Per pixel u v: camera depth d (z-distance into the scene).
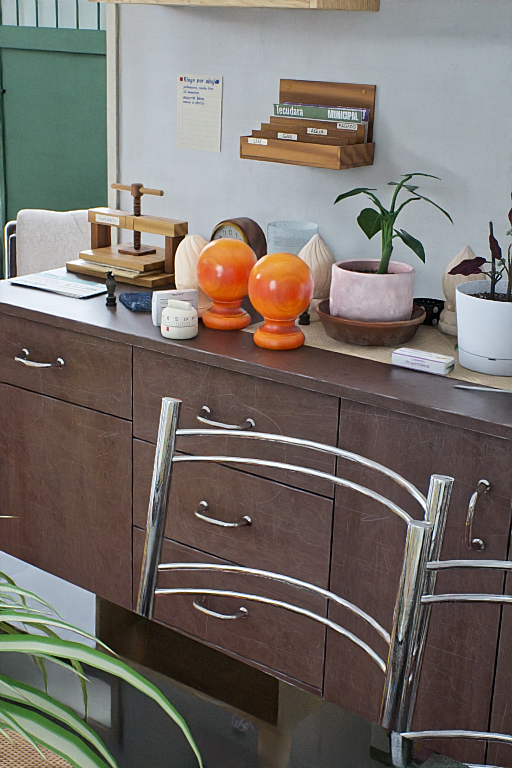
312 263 2.094
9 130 4.881
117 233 2.702
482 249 2.161
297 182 2.375
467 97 2.109
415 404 1.691
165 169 2.580
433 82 2.143
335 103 2.271
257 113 2.395
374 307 1.951
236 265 2.000
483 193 2.134
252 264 2.020
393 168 2.234
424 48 2.138
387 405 1.721
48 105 4.692
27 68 4.723
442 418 1.669
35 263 3.583
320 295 2.119
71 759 0.686
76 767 0.683
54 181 4.770
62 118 4.655
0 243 3.717
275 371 1.833
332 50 2.255
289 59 2.318
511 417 1.640
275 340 1.927
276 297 1.889
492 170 2.113
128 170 2.647
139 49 2.545
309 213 2.375
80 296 2.240
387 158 2.237
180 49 2.477
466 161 2.139
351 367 1.852
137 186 2.416
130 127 2.613
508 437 1.612
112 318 2.101
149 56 2.532
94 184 4.621
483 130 2.105
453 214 2.180
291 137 2.240
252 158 2.269
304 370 1.828
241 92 2.407
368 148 2.227
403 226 2.250
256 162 2.426
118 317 2.110
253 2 2.079
